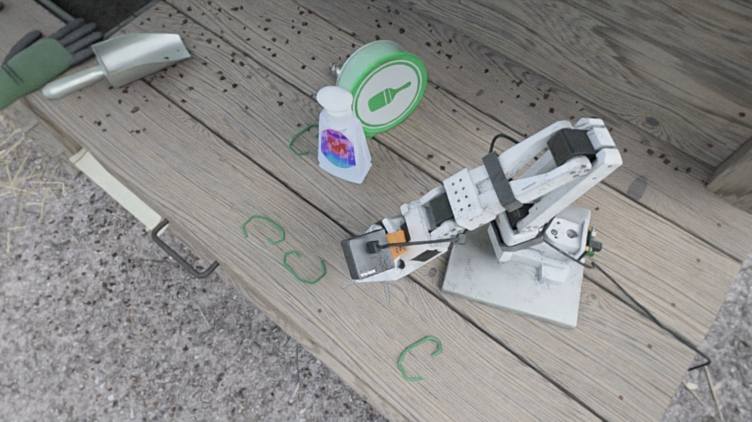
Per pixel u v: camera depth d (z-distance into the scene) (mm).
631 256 691
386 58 680
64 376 1512
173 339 1556
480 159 766
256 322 1575
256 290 680
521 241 580
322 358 1235
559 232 608
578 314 656
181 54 870
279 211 731
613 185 743
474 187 497
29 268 1670
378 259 493
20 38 894
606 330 646
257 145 784
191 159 774
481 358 633
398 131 792
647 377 620
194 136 794
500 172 484
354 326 653
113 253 1682
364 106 727
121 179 789
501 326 650
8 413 1468
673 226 710
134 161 774
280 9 919
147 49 862
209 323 1576
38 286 1641
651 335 642
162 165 770
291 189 760
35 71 838
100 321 1585
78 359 1533
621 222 714
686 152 761
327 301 669
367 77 689
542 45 789
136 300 1614
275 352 1532
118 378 1506
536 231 569
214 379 1500
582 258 619
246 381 1496
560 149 456
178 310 1597
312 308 665
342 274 686
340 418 1445
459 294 656
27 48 863
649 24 656
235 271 691
